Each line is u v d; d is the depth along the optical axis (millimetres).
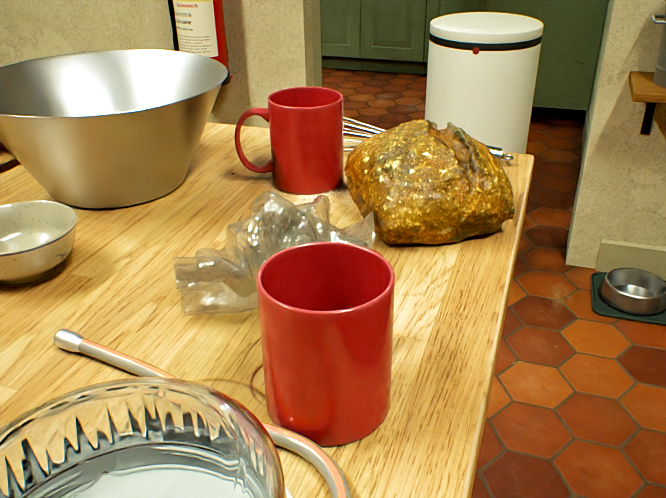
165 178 697
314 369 370
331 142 701
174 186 726
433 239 606
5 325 515
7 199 721
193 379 455
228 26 2108
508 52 1949
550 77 3197
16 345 492
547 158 2919
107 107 812
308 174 707
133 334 502
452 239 612
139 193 688
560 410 1534
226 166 798
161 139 647
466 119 2056
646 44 1753
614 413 1525
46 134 603
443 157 601
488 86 1994
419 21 4004
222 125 934
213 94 679
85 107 803
